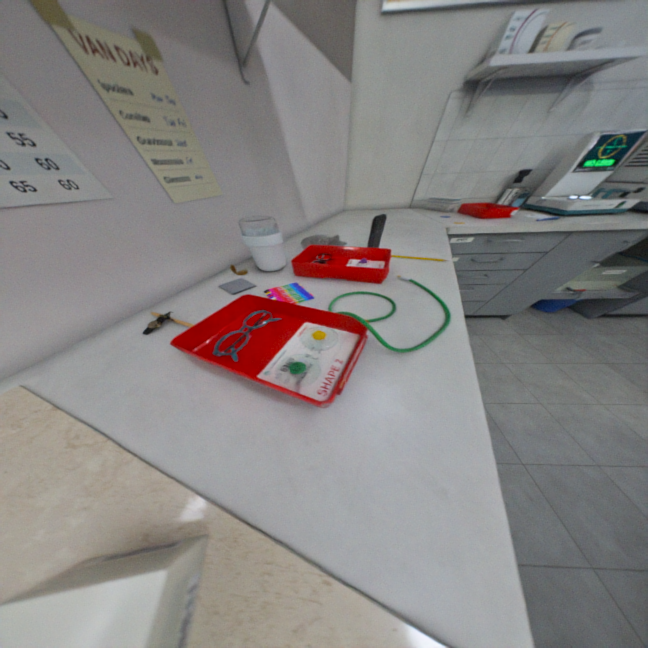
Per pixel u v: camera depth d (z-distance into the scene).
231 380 0.238
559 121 0.855
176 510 0.145
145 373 0.251
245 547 0.129
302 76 0.524
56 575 0.112
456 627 0.106
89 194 0.260
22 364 0.261
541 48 0.646
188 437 0.188
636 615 0.511
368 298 0.378
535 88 0.775
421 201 1.152
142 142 0.288
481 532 0.133
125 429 0.196
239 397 0.220
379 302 0.366
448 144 0.928
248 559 0.125
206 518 0.141
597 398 0.978
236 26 0.341
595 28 0.604
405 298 0.374
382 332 0.298
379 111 0.840
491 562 0.123
